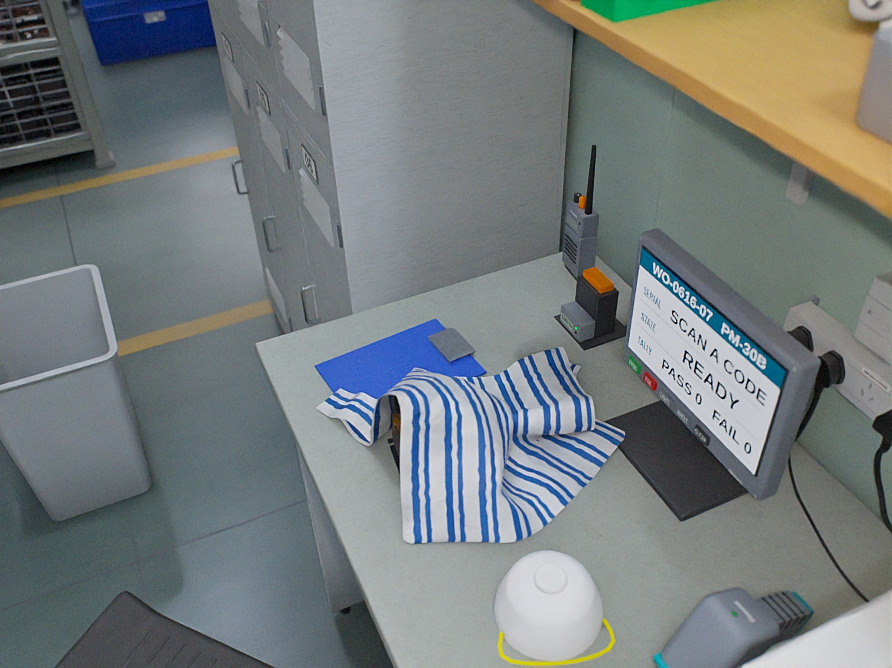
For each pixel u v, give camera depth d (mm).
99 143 3286
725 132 1128
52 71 3179
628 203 1393
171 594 1841
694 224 1247
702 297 957
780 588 958
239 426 2227
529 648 896
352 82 1248
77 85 3132
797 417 897
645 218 1360
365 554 1010
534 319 1343
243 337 2510
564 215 1607
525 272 1442
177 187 3208
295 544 1933
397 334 1320
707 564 986
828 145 572
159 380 2375
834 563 978
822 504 1047
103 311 1886
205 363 2425
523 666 896
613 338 1296
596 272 1276
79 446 1886
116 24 4062
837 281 1022
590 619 899
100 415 1858
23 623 1797
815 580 965
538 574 908
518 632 899
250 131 1945
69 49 3050
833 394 1084
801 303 1089
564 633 885
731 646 810
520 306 1370
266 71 1582
